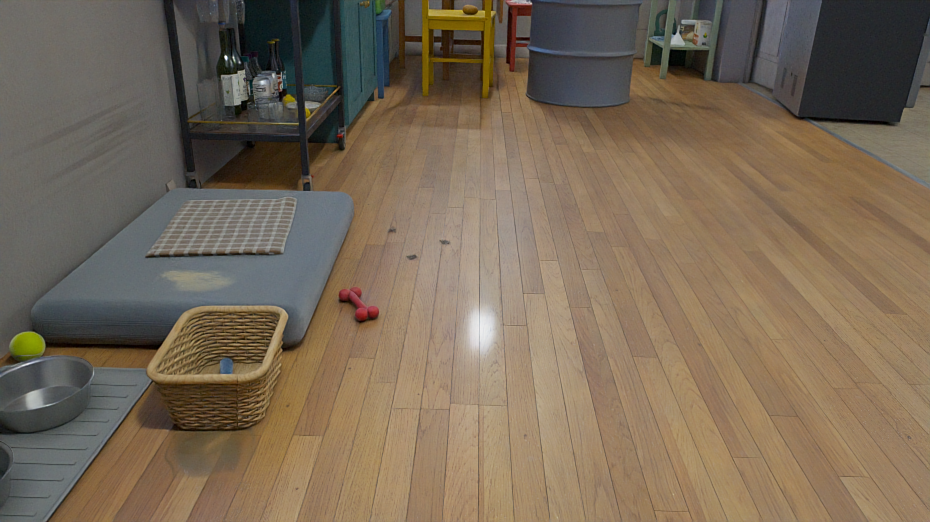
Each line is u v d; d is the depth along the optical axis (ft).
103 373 4.896
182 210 6.739
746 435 4.451
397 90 14.435
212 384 4.183
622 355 5.287
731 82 16.118
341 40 10.021
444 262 6.751
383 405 4.654
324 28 9.945
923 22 11.777
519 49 18.790
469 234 7.411
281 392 4.763
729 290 6.333
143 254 5.882
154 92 7.357
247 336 5.000
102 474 4.003
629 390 4.873
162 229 6.390
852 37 12.031
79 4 5.931
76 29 5.897
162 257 5.835
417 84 15.087
